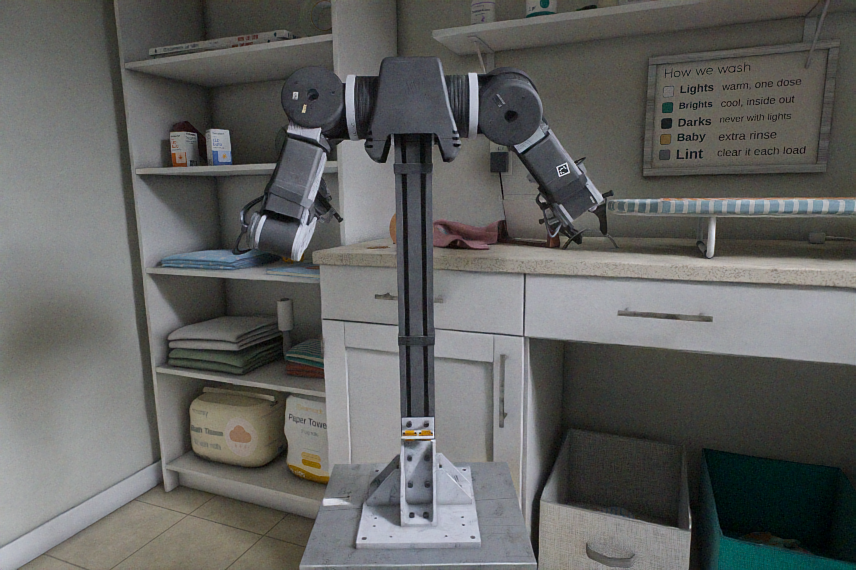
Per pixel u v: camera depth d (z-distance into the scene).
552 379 1.463
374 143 0.838
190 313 1.967
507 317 1.127
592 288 1.052
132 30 1.693
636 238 1.498
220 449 1.864
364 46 1.515
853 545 1.244
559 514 1.223
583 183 0.931
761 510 1.440
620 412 1.620
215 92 1.989
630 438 1.540
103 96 1.706
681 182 1.476
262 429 1.830
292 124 0.839
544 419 1.374
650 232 1.526
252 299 2.081
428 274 0.898
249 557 1.566
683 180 1.473
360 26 1.489
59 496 1.642
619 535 1.177
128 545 1.627
